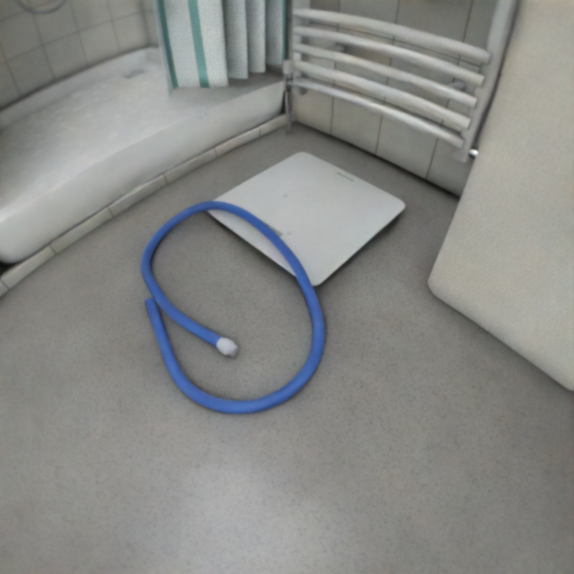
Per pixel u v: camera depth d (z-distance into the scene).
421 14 0.519
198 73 0.672
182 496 0.366
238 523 0.349
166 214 0.687
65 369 0.465
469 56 0.443
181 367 0.477
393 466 0.392
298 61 0.693
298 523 0.350
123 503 0.353
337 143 0.866
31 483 0.351
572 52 0.209
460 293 0.507
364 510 0.359
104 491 0.360
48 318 0.523
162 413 0.433
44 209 0.546
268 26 0.723
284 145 0.857
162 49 0.598
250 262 0.602
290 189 0.696
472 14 0.456
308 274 0.555
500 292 0.446
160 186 0.740
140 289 0.564
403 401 0.446
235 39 0.651
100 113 0.869
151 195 0.730
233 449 0.407
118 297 0.553
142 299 0.551
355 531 0.343
